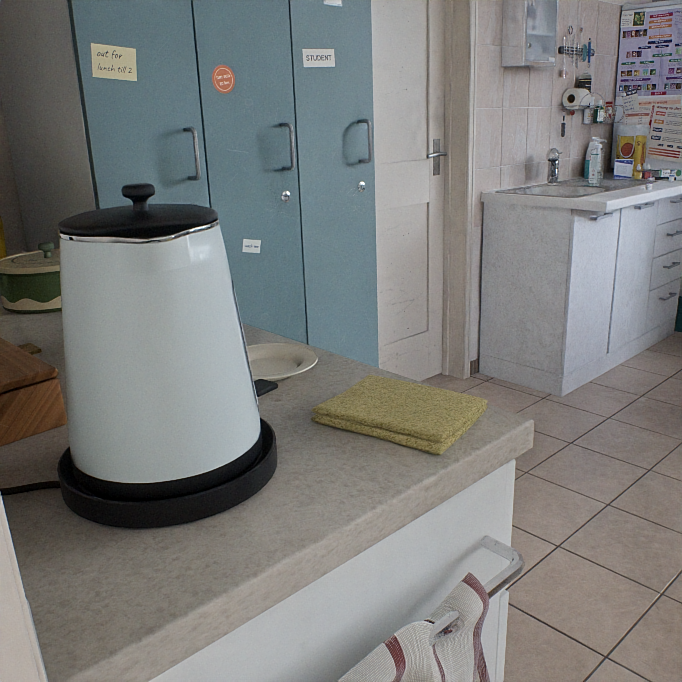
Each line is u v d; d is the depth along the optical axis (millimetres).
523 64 2783
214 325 502
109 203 1338
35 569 455
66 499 525
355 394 689
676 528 1980
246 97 1500
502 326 3056
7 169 1640
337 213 1759
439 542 593
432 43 2714
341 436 633
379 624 557
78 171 1353
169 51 1355
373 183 1825
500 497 650
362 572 526
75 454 519
